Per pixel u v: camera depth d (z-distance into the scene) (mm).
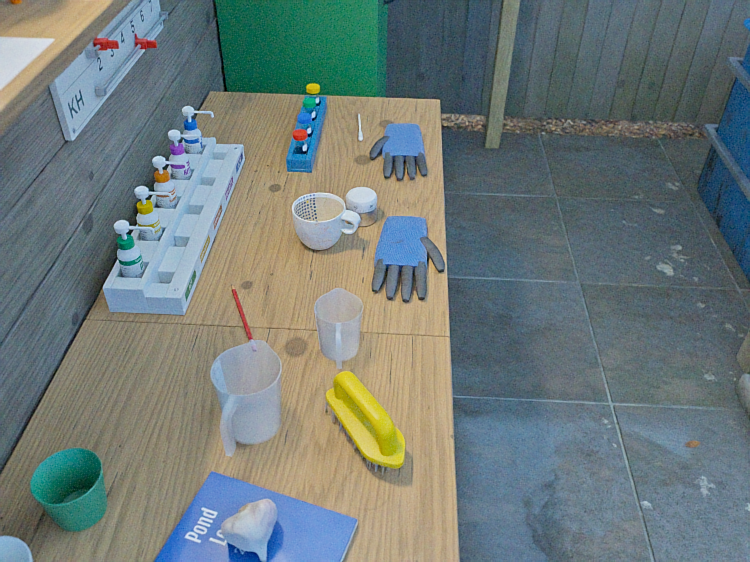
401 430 1010
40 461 960
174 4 1586
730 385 2274
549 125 3665
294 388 1068
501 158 3383
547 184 3206
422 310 1209
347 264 1305
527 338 2428
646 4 3258
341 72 1997
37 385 1050
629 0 3252
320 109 1720
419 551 867
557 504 1926
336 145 1652
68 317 1140
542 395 2229
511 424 2137
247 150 1627
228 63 1997
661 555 1815
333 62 1979
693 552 1823
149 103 1464
